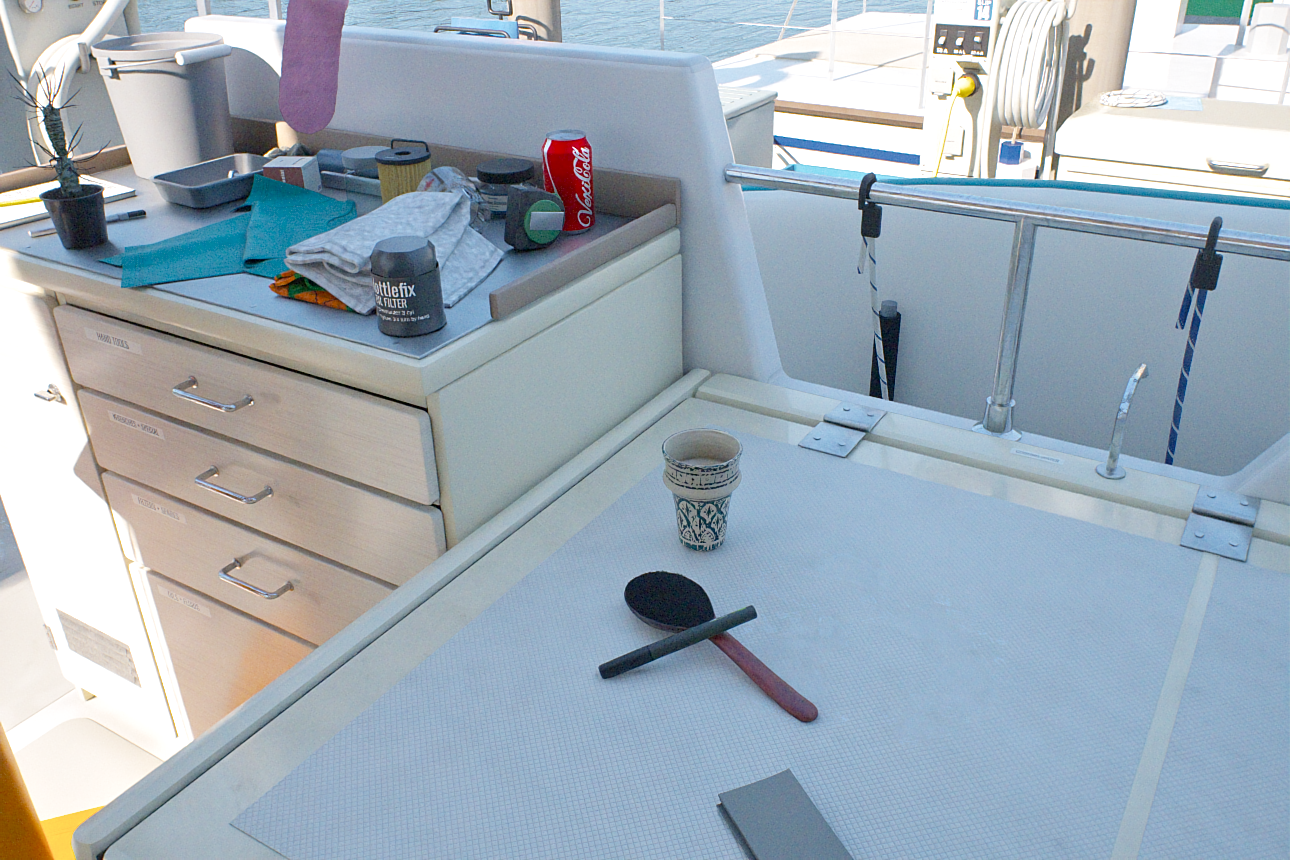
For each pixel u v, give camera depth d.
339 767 0.860
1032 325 1.731
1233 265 1.548
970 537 1.124
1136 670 0.940
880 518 1.159
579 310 1.271
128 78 1.583
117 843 0.803
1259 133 2.871
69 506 1.584
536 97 1.478
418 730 0.894
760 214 1.921
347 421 1.154
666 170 1.417
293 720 0.909
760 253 1.942
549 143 1.342
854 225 1.830
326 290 1.203
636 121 1.411
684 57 1.363
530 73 1.467
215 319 1.198
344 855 0.784
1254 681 0.925
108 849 0.800
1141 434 1.710
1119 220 1.175
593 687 0.936
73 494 1.562
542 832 0.799
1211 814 0.801
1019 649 0.968
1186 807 0.807
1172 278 1.595
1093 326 1.681
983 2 3.295
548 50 1.446
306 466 1.241
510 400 1.190
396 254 1.075
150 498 1.447
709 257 1.437
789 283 1.931
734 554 1.106
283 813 0.820
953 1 3.339
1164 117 3.031
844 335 1.915
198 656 1.564
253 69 1.745
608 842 0.790
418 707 0.918
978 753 0.859
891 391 1.866
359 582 1.267
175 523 1.440
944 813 0.807
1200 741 0.865
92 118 3.091
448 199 1.274
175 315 1.236
